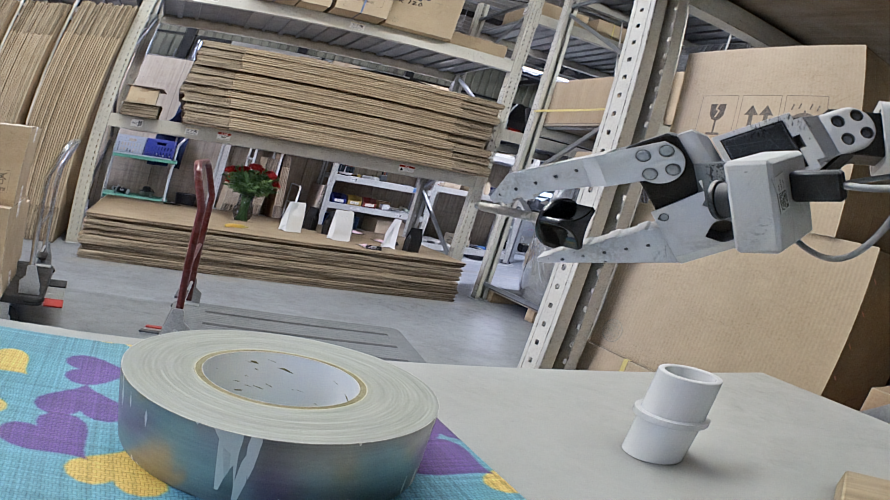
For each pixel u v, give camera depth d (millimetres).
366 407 254
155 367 243
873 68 801
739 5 1264
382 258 4194
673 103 3377
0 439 195
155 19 4321
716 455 360
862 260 795
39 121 3329
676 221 259
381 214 6944
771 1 1164
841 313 812
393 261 4207
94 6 3222
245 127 3780
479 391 426
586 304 1305
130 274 3274
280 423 218
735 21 1252
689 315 1089
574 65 6005
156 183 6460
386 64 5298
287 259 3936
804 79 920
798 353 867
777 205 169
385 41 4595
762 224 174
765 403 510
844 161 225
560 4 6622
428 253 4641
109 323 2346
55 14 3151
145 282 3175
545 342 1255
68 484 184
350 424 232
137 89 3517
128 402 221
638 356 1177
